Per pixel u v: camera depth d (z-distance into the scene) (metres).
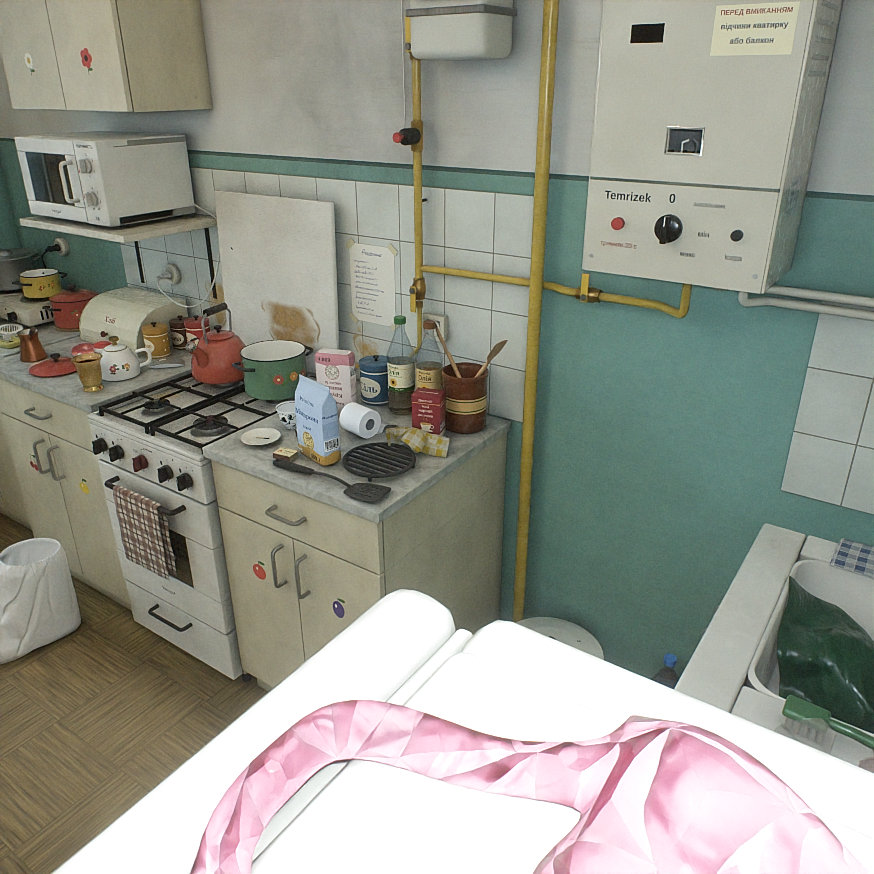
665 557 1.952
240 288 2.444
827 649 1.306
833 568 1.452
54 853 1.827
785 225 1.381
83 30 2.071
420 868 0.269
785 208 1.344
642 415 1.847
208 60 2.251
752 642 1.252
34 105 2.325
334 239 2.160
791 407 1.636
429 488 1.817
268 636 2.101
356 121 2.023
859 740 1.031
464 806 0.292
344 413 1.980
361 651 0.377
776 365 1.623
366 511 1.656
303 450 1.873
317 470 1.818
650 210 1.428
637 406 1.846
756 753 0.314
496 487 2.126
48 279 2.913
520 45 1.696
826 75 1.366
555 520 2.115
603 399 1.893
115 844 0.282
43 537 2.762
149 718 2.216
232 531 2.016
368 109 1.988
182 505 2.056
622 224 1.456
